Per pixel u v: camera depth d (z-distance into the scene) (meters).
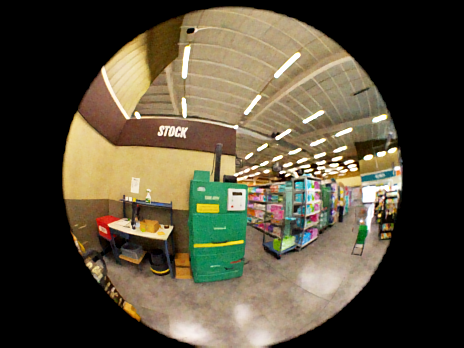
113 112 0.852
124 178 1.404
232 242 1.355
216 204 1.386
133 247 1.144
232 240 1.363
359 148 5.548
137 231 1.026
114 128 1.076
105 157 1.009
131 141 1.490
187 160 1.965
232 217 1.411
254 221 4.338
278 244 1.959
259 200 4.337
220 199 1.414
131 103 1.389
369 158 4.268
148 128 1.664
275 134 6.379
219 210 1.389
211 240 1.261
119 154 1.370
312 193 2.386
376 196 1.682
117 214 1.221
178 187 1.843
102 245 0.552
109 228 0.788
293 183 2.626
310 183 2.371
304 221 2.075
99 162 0.837
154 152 1.722
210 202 1.360
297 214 2.357
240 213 1.492
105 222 0.752
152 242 1.465
